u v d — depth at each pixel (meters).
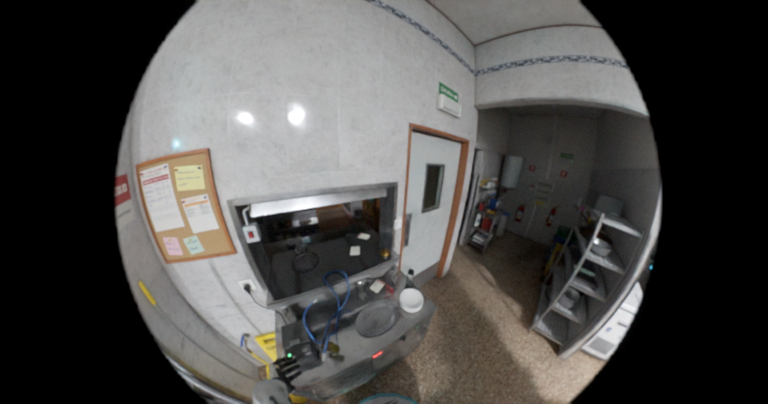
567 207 2.110
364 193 0.889
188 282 0.346
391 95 0.768
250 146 0.468
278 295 0.605
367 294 0.882
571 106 1.412
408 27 0.668
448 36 0.863
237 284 0.529
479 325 1.226
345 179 0.761
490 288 1.718
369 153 0.799
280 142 0.536
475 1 0.537
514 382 0.538
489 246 2.744
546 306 1.103
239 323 0.541
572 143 1.846
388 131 0.828
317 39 0.463
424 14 0.684
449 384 0.705
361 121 0.719
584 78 0.408
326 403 0.529
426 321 0.801
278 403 0.097
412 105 0.871
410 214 1.266
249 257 0.553
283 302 0.576
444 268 1.940
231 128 0.401
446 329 1.241
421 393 0.661
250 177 0.498
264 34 0.330
